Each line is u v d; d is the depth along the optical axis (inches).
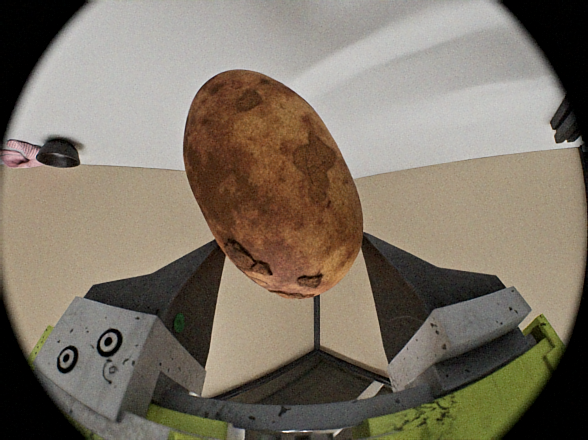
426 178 19.60
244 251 2.87
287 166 2.54
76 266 11.80
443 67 5.49
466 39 3.74
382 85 7.49
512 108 6.38
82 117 6.58
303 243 2.76
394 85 7.35
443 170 18.07
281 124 2.52
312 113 2.91
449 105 8.02
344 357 27.43
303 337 29.89
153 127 9.85
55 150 6.87
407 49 5.08
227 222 2.81
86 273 12.42
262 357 24.60
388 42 4.95
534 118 6.27
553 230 9.25
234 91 2.52
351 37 4.98
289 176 2.56
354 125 11.69
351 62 6.24
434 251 19.01
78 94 4.95
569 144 6.74
